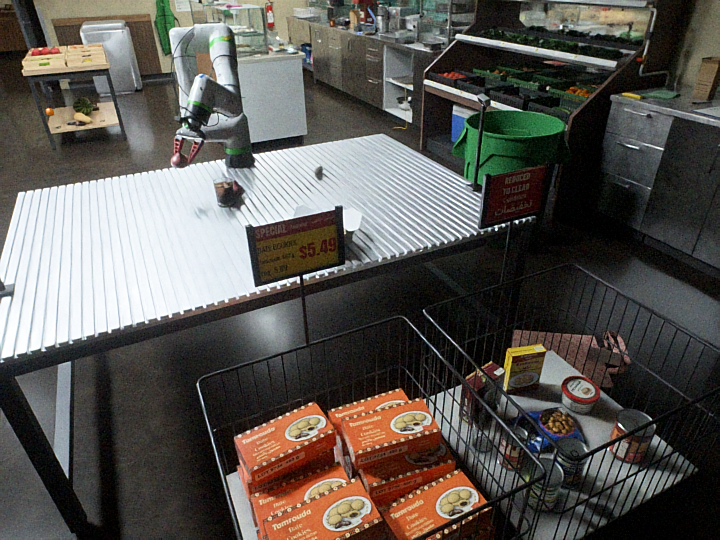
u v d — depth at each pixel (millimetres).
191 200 2216
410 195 2189
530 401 1658
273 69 4936
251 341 2608
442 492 1183
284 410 2200
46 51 5398
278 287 1606
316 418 1306
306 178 2383
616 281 3017
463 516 920
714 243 2914
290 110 5201
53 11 7660
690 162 2926
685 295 2879
